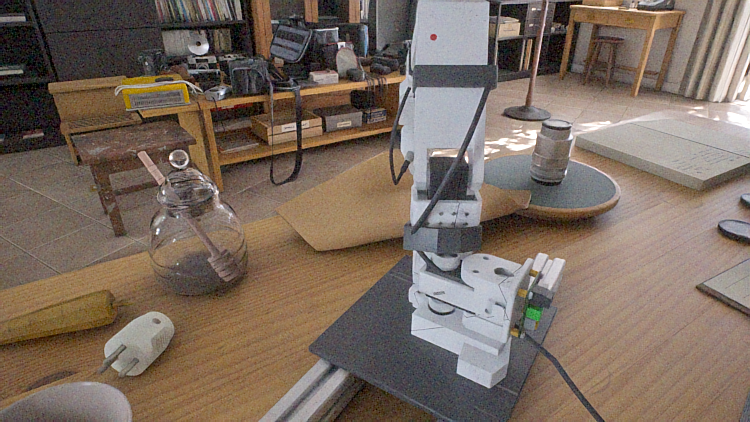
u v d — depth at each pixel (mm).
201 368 398
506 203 570
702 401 375
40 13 2674
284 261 541
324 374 355
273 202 2360
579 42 5206
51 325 418
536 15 4695
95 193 2423
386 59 2886
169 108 2132
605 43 4959
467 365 338
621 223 632
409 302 419
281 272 522
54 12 2706
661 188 734
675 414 363
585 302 483
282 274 519
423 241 352
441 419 317
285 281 507
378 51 3203
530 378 393
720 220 643
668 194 715
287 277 514
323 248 554
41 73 2928
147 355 382
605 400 374
